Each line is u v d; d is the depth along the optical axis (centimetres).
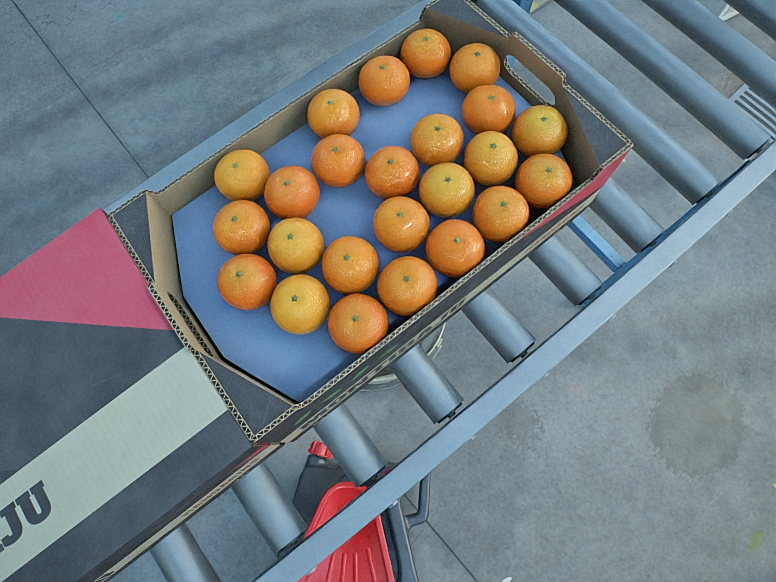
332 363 51.5
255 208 52.6
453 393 60.8
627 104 71.7
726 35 75.2
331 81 58.1
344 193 57.6
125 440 44.1
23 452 44.1
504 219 50.4
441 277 53.8
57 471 43.5
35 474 43.5
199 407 44.7
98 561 41.0
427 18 59.8
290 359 51.9
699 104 72.6
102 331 47.4
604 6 77.7
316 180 54.6
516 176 53.9
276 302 49.0
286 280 49.9
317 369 51.4
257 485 58.0
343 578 83.4
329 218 56.7
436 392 60.2
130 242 50.7
